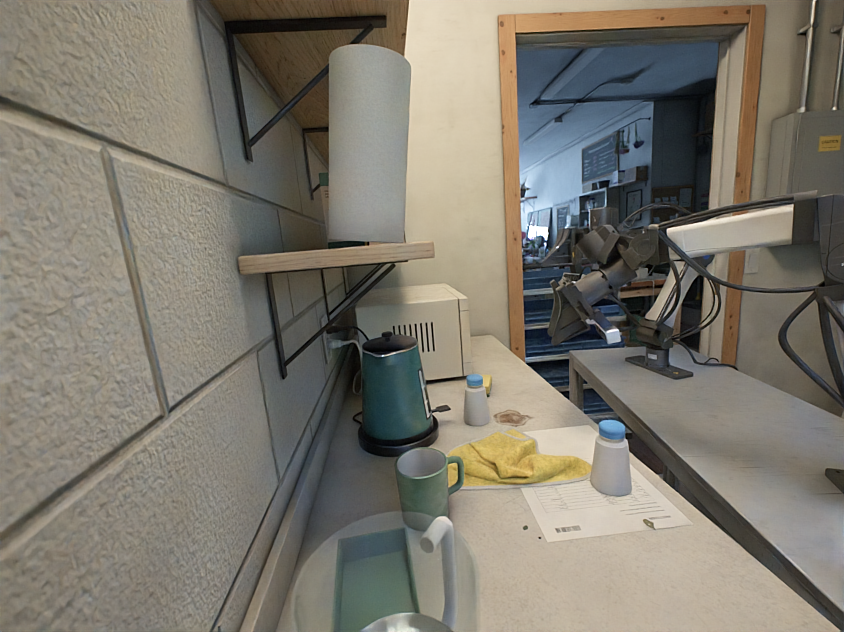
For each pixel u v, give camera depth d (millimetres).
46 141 209
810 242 527
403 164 503
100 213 244
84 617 204
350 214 486
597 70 3897
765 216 556
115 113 267
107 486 228
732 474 654
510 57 1465
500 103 1508
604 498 588
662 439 780
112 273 249
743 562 459
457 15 1434
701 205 5158
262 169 586
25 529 177
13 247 185
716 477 650
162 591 267
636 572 458
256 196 546
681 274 1104
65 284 212
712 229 605
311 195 941
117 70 273
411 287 1456
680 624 395
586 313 765
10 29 195
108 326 241
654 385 1044
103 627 215
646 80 4276
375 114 460
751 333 1807
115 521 231
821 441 727
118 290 253
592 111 5230
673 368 1128
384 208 490
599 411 2120
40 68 210
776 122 1603
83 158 234
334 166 487
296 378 661
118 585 229
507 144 1525
